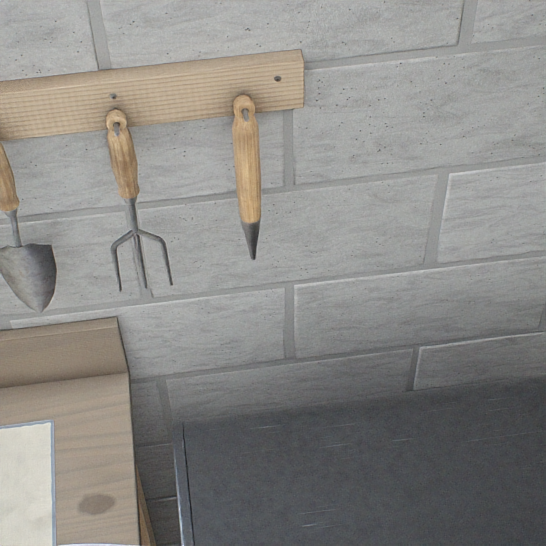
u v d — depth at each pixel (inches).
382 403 52.73
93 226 55.10
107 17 45.05
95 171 51.99
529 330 68.28
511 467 49.92
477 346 68.81
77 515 58.97
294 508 48.86
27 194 52.59
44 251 52.98
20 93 46.44
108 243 56.28
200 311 61.97
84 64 46.81
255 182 50.39
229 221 56.22
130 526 58.53
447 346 68.34
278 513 48.72
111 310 60.79
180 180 53.27
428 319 65.66
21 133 48.24
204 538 48.00
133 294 59.92
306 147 52.64
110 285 59.02
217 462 50.61
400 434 51.31
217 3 45.24
